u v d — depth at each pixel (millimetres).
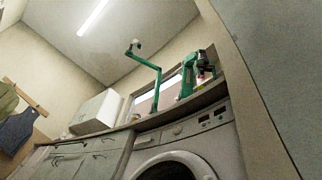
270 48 246
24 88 2700
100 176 558
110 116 1857
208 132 328
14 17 3579
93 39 2963
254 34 341
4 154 1750
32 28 3840
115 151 667
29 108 2346
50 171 968
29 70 3013
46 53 3445
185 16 1867
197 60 645
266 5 327
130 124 760
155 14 2143
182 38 1800
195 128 396
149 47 2354
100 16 2715
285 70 169
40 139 2069
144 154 523
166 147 451
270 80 200
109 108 1954
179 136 438
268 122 145
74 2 2922
